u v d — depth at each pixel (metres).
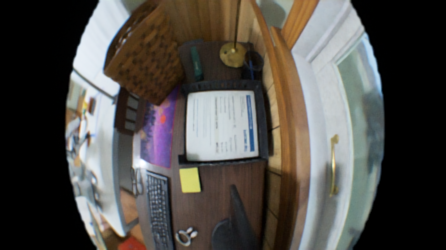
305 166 0.152
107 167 0.292
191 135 0.370
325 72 0.146
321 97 0.174
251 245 0.063
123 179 0.788
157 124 0.383
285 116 0.254
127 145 0.865
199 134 0.371
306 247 0.115
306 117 0.168
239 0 0.206
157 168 0.355
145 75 0.230
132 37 0.118
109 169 0.292
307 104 0.173
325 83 0.153
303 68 0.190
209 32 1.134
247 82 0.365
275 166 0.322
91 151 0.290
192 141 0.366
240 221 0.104
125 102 0.331
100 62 0.371
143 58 0.185
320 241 0.097
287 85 0.191
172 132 0.379
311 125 0.166
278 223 0.234
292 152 0.213
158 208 0.309
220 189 0.350
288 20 0.158
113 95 0.353
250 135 0.373
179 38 1.140
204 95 0.395
